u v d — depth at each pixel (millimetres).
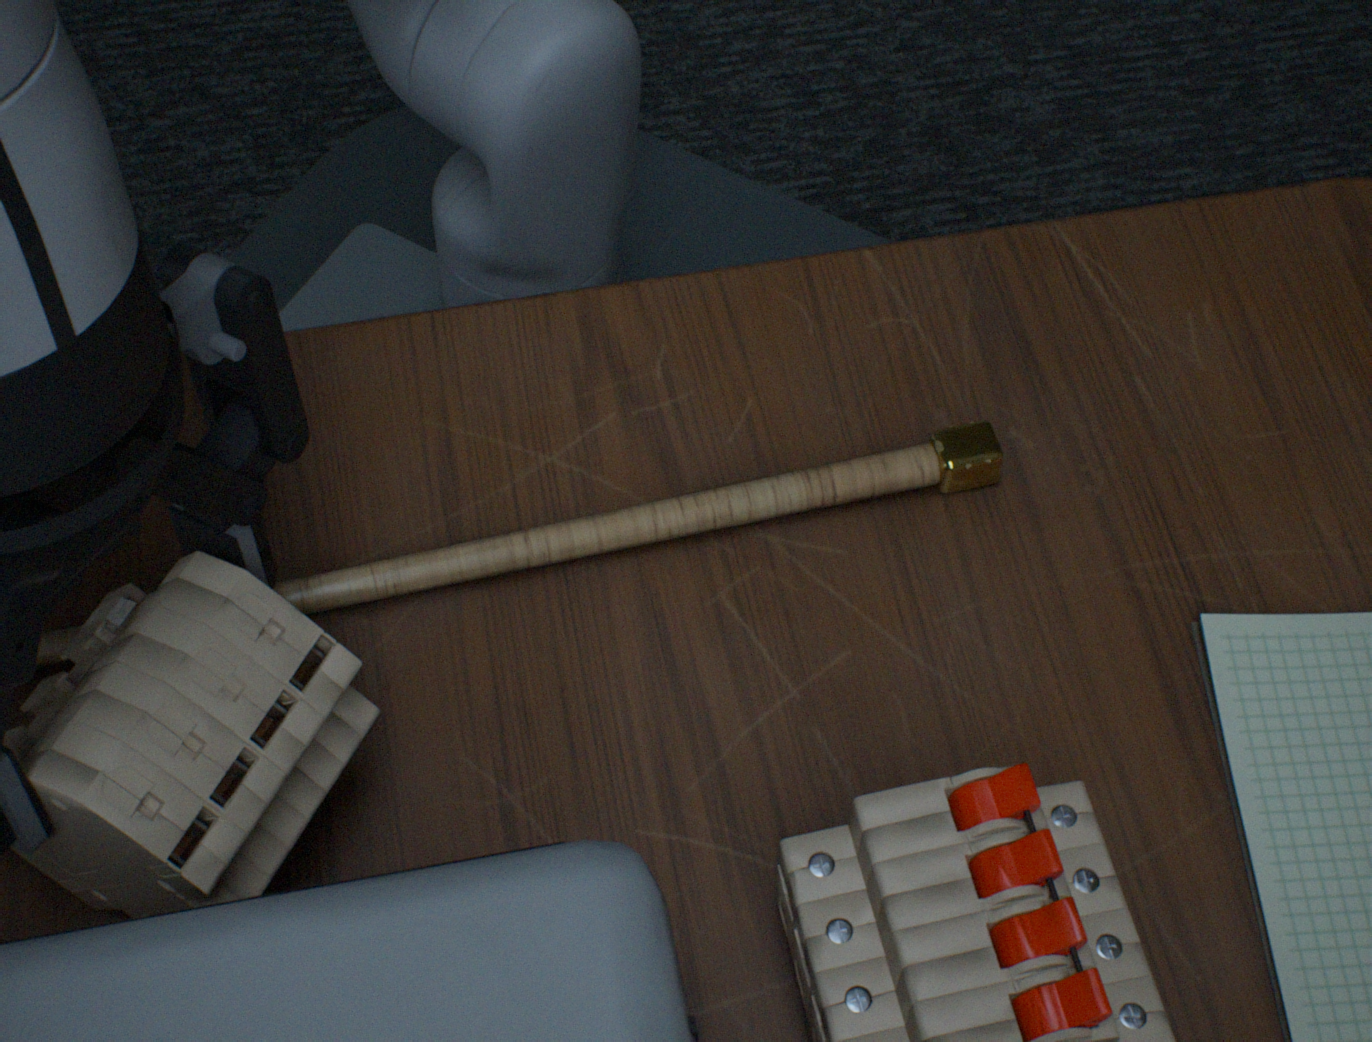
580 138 921
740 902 559
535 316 667
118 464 451
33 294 385
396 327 663
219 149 1693
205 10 1780
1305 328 671
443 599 609
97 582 609
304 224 1262
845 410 649
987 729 589
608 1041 430
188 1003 433
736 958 551
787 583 614
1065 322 670
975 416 649
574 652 600
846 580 615
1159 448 644
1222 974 551
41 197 377
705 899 560
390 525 622
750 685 595
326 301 1217
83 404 408
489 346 660
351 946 440
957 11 1799
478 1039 430
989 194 1685
